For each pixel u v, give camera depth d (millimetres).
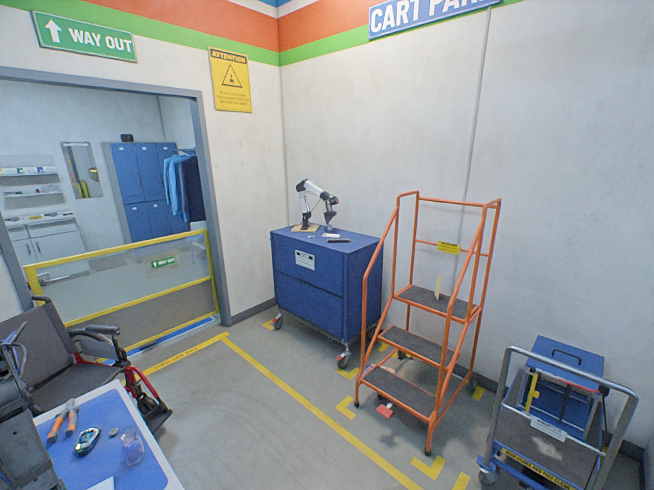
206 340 2907
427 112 2103
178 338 2941
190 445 1887
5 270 1839
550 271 1839
